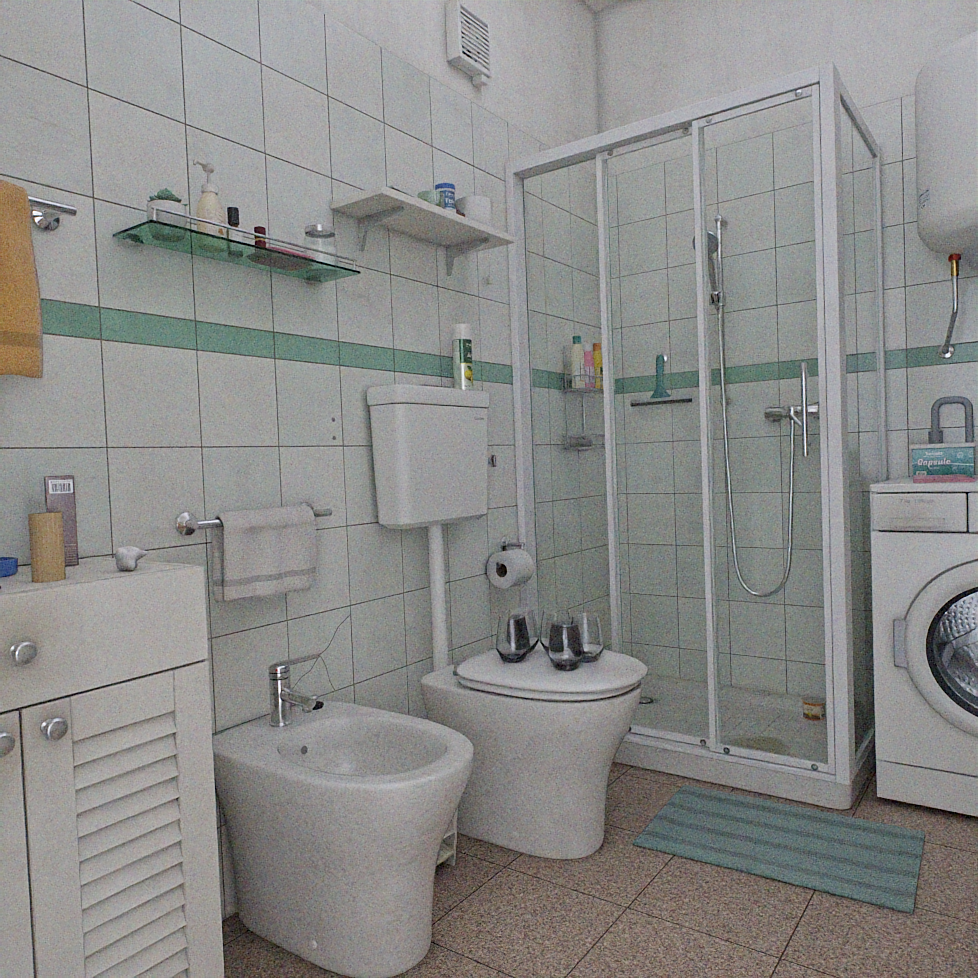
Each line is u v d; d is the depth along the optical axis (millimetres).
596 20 3078
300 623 1811
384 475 1959
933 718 1974
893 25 2478
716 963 1437
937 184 2089
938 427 2421
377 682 2017
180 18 1577
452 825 1810
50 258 1363
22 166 1328
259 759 1464
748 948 1476
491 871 1790
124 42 1478
